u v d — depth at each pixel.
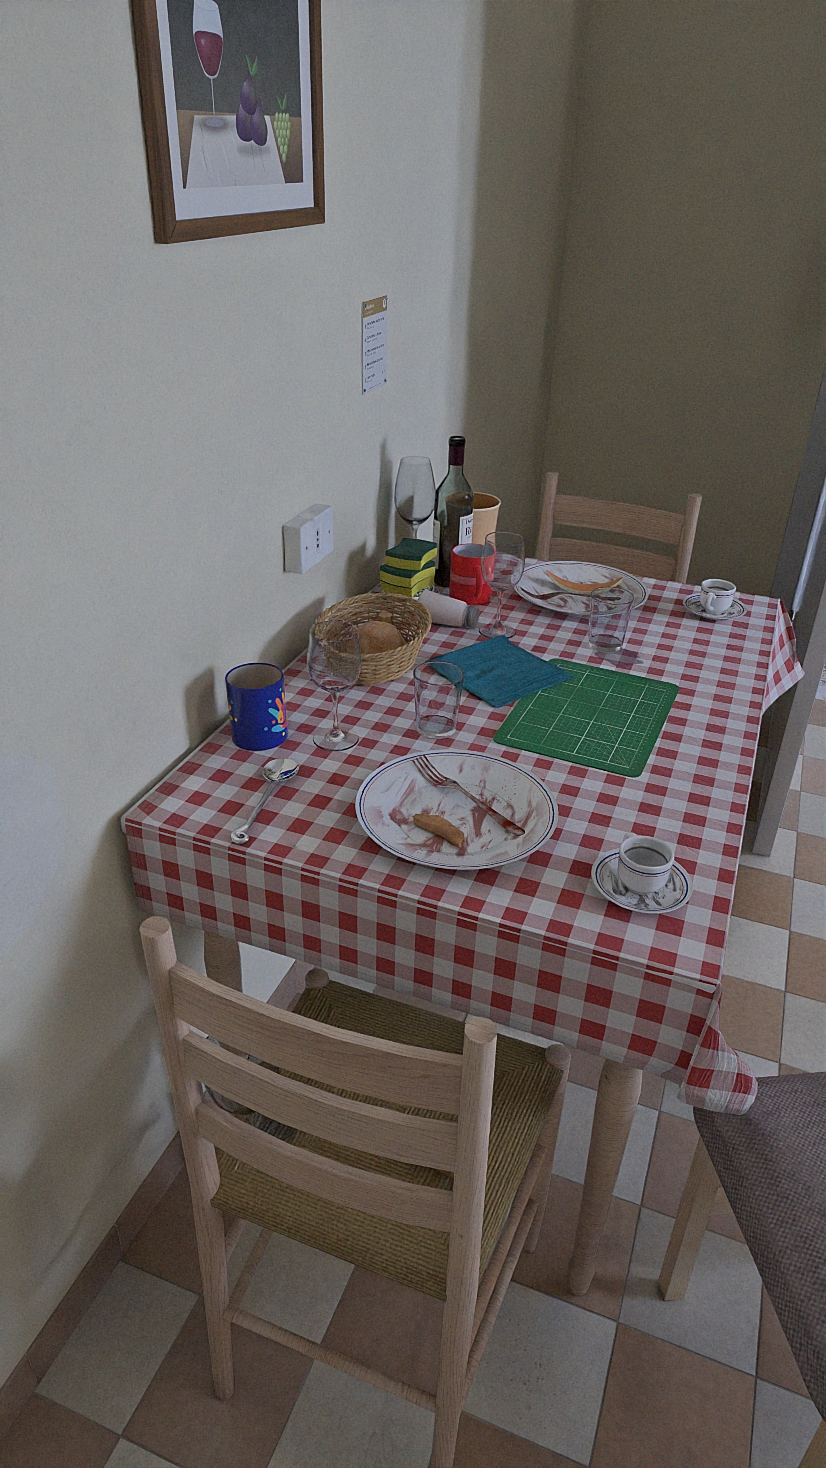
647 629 1.749
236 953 1.404
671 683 1.569
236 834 1.192
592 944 1.055
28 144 0.885
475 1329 1.174
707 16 2.388
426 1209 0.963
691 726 1.459
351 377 1.624
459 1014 1.952
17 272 0.904
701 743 1.418
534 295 2.565
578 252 2.745
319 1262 1.516
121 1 0.956
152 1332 1.422
